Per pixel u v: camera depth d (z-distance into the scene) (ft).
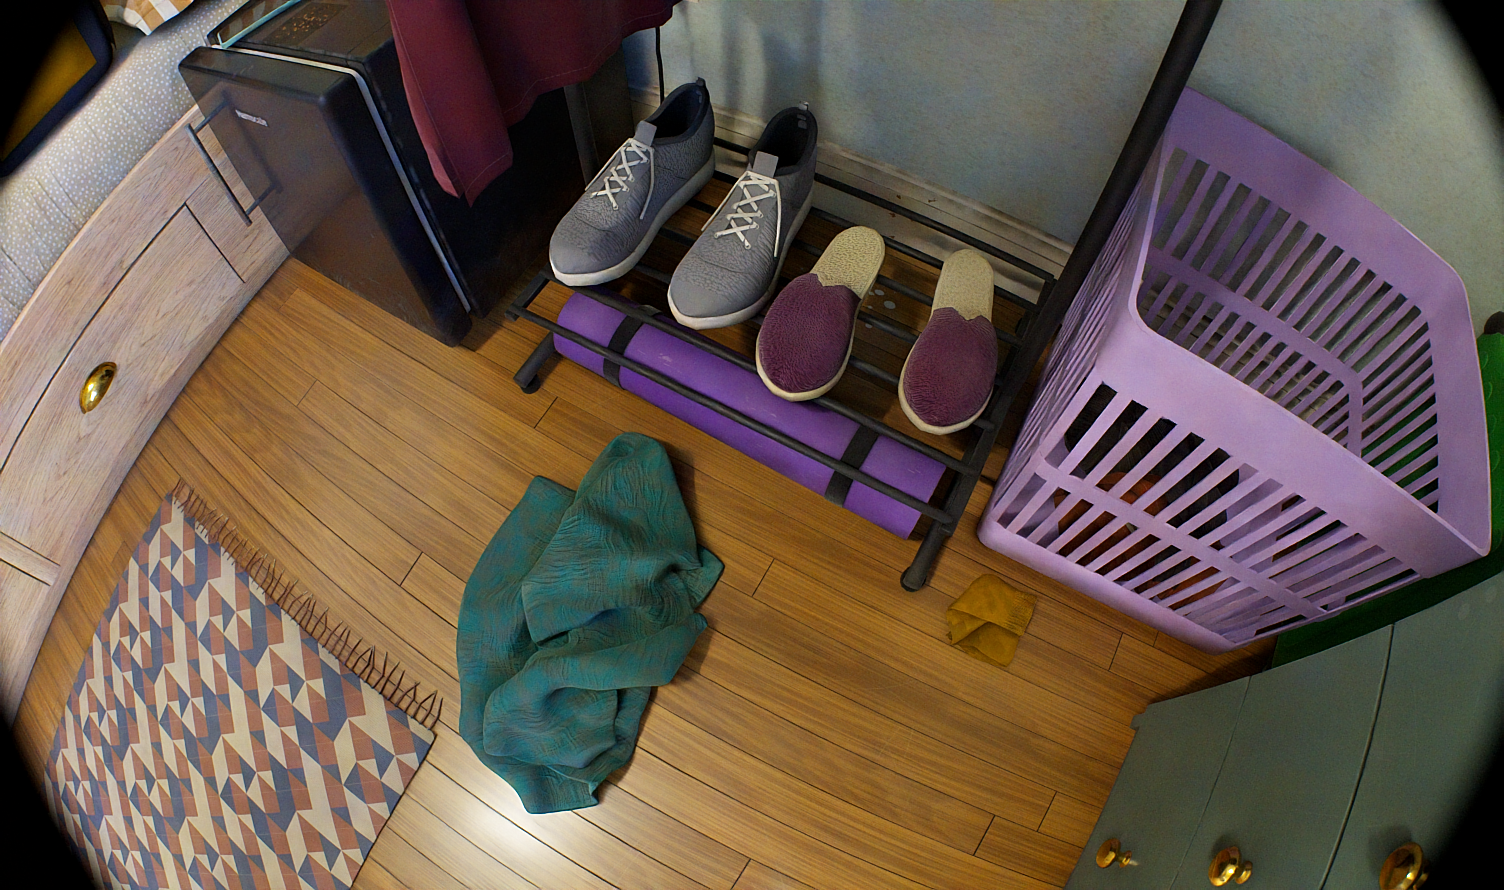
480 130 1.744
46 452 2.325
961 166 3.074
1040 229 3.127
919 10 2.480
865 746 2.604
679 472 3.113
